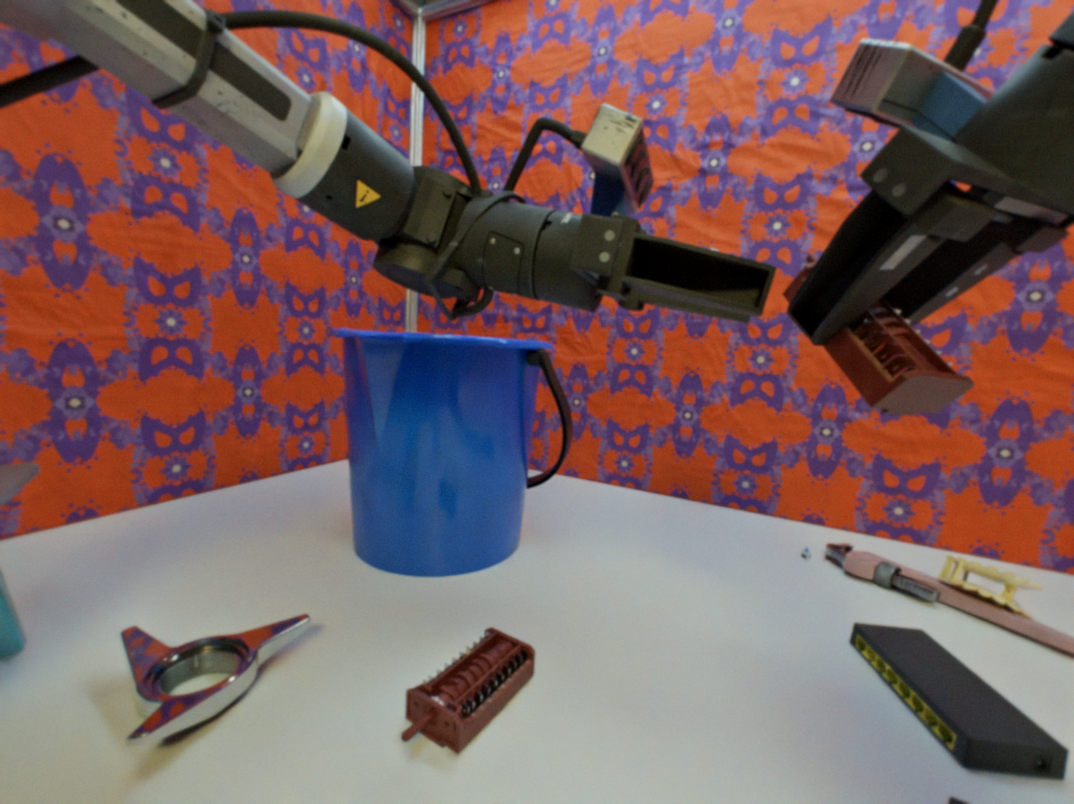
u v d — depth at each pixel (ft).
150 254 2.076
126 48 0.610
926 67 0.667
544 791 0.910
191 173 2.182
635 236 0.763
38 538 1.798
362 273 3.135
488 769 0.949
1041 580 1.995
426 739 1.010
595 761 0.983
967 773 1.012
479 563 1.755
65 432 1.889
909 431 2.278
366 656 1.258
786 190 2.421
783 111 2.397
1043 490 2.082
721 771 0.978
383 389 1.572
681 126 2.619
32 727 0.978
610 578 1.772
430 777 0.923
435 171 0.992
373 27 2.994
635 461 2.902
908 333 0.776
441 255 0.958
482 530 1.733
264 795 0.867
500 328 3.250
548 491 2.779
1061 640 1.458
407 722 1.051
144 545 1.796
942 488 2.240
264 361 2.597
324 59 2.716
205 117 0.722
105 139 1.898
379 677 1.184
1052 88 0.557
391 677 1.187
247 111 0.706
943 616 1.652
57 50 1.749
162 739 0.969
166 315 2.156
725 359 2.621
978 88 0.738
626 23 2.703
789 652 1.392
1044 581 1.987
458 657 1.277
